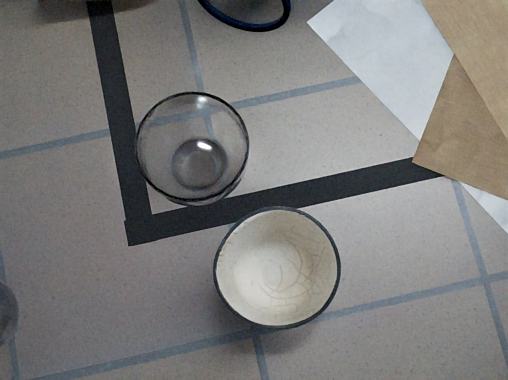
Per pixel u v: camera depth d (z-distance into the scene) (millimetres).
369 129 559
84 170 552
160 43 576
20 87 567
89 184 549
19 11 582
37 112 562
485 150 552
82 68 571
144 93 566
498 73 566
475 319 526
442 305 528
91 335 523
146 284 532
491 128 557
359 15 580
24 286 531
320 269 499
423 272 534
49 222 542
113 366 518
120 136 557
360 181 549
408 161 553
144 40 576
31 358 519
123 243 539
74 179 550
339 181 549
